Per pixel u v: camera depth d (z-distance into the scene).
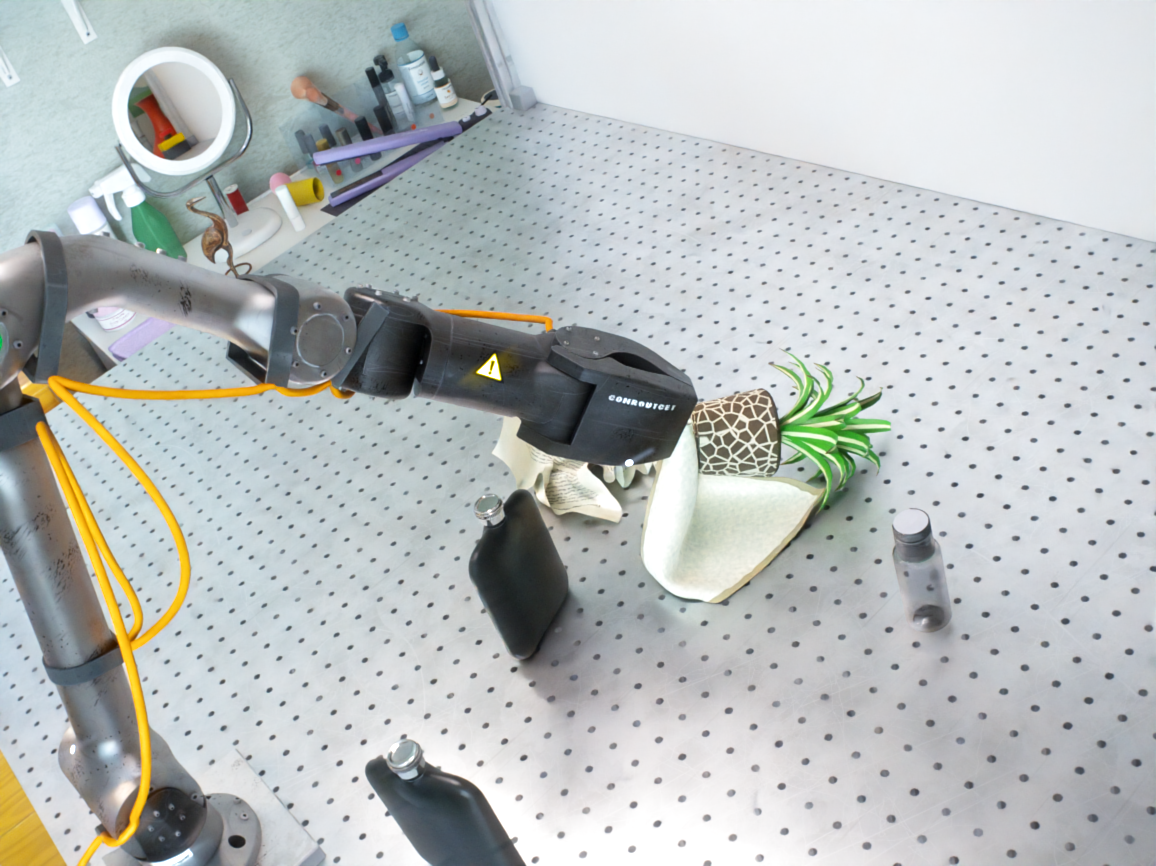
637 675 0.982
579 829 0.889
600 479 1.176
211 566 1.257
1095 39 1.107
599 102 1.767
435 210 1.717
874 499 1.049
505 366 0.928
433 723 1.008
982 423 1.085
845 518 1.042
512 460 1.160
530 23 1.777
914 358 1.171
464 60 2.398
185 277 0.796
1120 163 1.167
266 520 1.288
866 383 1.165
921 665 0.907
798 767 0.874
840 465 1.021
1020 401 1.084
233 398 1.498
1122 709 0.830
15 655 1.244
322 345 0.856
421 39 2.328
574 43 1.725
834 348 1.219
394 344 0.903
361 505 1.258
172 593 1.243
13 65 1.911
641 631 1.016
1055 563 0.940
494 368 0.925
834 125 1.433
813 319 1.265
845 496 1.062
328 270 1.678
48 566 0.781
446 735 0.994
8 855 1.882
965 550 0.977
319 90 2.160
